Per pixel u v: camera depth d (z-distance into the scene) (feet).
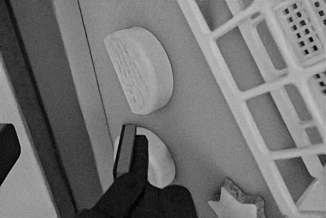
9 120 0.632
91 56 0.937
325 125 0.272
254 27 0.385
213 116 0.647
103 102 0.995
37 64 0.815
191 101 0.680
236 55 0.545
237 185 0.674
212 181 0.734
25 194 0.690
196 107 0.675
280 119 0.529
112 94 0.931
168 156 0.810
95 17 0.837
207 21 0.564
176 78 0.687
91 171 1.016
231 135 0.629
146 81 0.661
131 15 0.719
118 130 0.993
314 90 0.457
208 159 0.713
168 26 0.643
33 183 0.698
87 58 0.921
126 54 0.678
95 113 0.982
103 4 0.786
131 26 0.735
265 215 0.646
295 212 0.333
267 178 0.342
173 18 0.624
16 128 0.646
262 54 0.387
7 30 0.786
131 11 0.714
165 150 0.811
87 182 1.013
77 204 1.002
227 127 0.629
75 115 0.930
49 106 0.864
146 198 0.367
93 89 0.958
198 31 0.334
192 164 0.767
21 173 0.673
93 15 0.840
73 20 0.865
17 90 0.834
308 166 0.399
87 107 0.955
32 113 0.877
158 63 0.657
